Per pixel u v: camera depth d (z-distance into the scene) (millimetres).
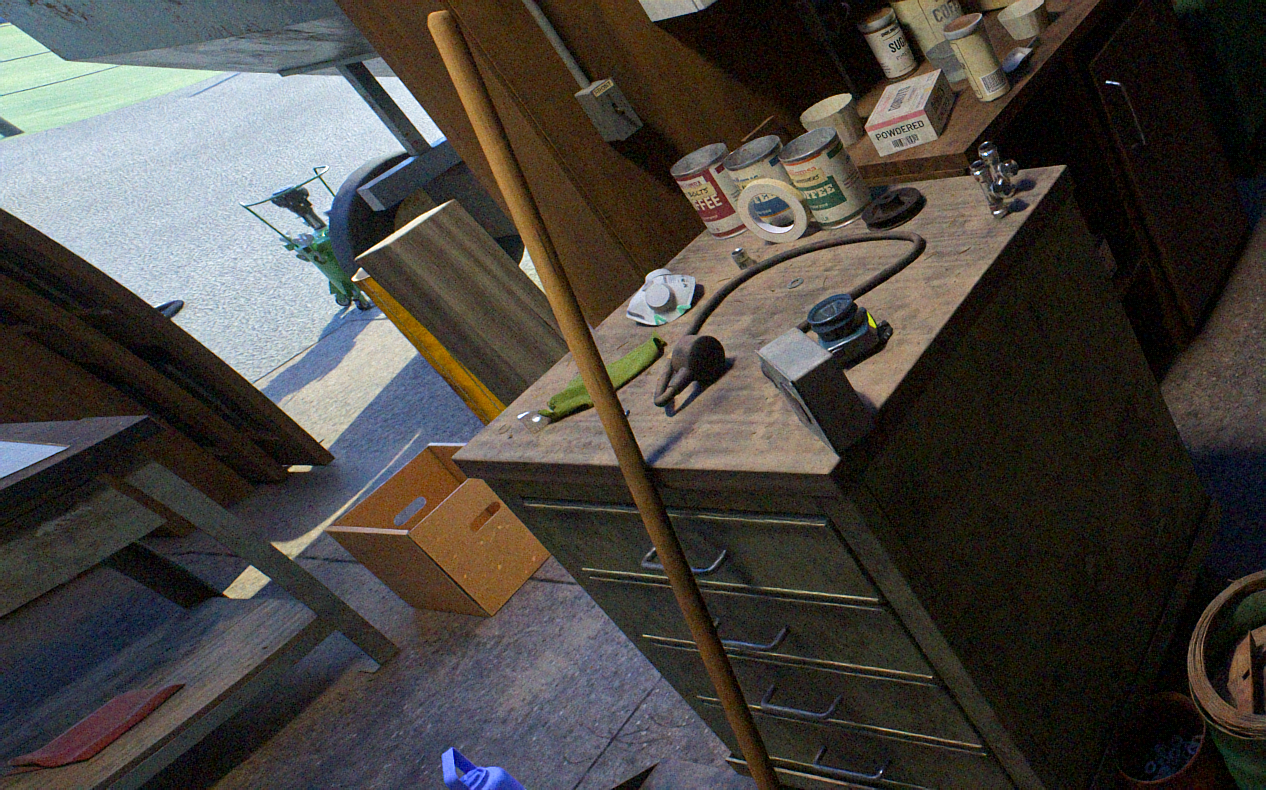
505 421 1712
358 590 3403
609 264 2165
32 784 2759
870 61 2722
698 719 2489
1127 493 1933
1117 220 2792
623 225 2133
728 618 1695
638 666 2699
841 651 1628
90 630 3723
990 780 1726
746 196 1869
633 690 2636
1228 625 1832
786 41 2511
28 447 2670
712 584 1633
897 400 1430
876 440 1394
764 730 1933
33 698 3500
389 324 5213
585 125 2076
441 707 2823
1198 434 2707
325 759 2818
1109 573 1869
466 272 2031
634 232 2153
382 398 4534
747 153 1968
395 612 3239
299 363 5160
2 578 2569
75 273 3676
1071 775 1743
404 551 2955
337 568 3549
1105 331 1896
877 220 1817
